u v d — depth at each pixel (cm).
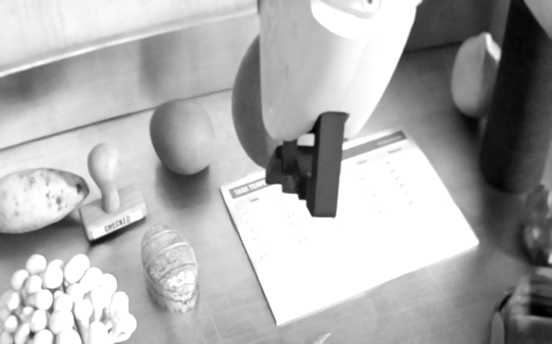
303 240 69.1
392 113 78.2
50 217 69.7
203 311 66.1
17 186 68.2
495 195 71.4
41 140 79.0
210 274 68.1
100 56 74.4
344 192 71.9
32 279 58.6
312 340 63.1
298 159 38.8
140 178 75.0
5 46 72.2
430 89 80.0
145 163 76.1
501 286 65.7
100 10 72.5
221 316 65.7
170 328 65.3
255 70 42.4
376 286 66.4
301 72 31.2
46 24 71.9
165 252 64.8
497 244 68.2
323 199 35.6
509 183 70.2
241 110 43.0
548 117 64.4
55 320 55.5
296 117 34.4
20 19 70.7
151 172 75.3
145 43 74.7
